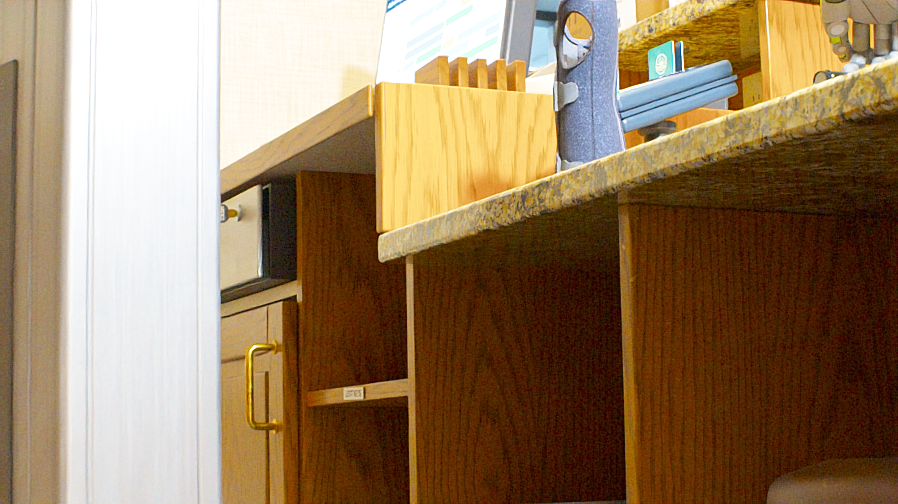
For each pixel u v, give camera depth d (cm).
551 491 172.2
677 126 181.6
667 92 160.7
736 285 133.3
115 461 90.8
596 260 167.5
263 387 205.9
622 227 130.8
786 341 134.8
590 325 176.3
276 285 208.8
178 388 93.9
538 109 174.6
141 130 94.0
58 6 92.7
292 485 196.9
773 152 109.2
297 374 198.8
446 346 169.1
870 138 104.6
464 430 168.9
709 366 131.4
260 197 202.0
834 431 135.8
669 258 131.0
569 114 146.1
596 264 170.9
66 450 89.1
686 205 131.8
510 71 180.6
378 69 264.6
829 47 194.4
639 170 120.9
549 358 173.9
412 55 251.7
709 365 131.4
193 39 96.8
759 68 225.1
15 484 93.2
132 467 91.5
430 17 247.9
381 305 203.2
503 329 172.0
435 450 167.3
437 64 176.5
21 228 94.5
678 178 118.9
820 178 119.8
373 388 178.6
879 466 106.1
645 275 129.9
